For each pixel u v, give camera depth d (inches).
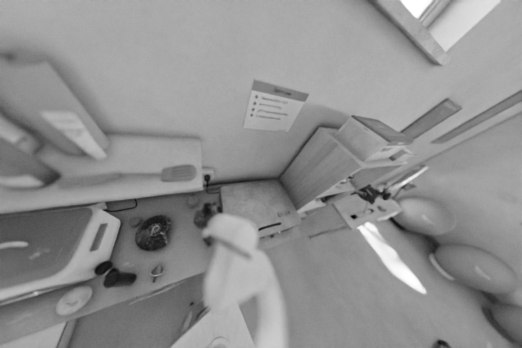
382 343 51.81
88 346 34.10
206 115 20.22
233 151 28.69
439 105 37.64
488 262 68.97
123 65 13.34
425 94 32.37
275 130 27.14
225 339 21.61
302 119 26.95
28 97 10.19
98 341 34.95
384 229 94.28
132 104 16.26
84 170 14.07
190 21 12.31
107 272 19.13
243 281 8.57
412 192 107.42
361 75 22.56
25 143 13.07
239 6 12.44
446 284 78.73
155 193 14.99
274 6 13.10
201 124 21.21
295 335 46.31
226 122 22.27
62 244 16.96
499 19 21.61
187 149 20.42
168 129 20.26
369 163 24.15
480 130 76.46
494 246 78.04
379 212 61.08
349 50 18.63
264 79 18.44
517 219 71.83
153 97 16.31
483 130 78.54
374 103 29.49
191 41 13.37
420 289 71.70
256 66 16.86
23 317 17.06
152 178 15.68
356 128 24.16
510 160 72.55
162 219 27.56
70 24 10.62
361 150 23.80
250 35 14.31
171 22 12.03
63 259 16.21
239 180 40.12
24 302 17.77
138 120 17.95
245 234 9.33
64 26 10.62
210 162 29.41
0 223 16.65
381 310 59.40
